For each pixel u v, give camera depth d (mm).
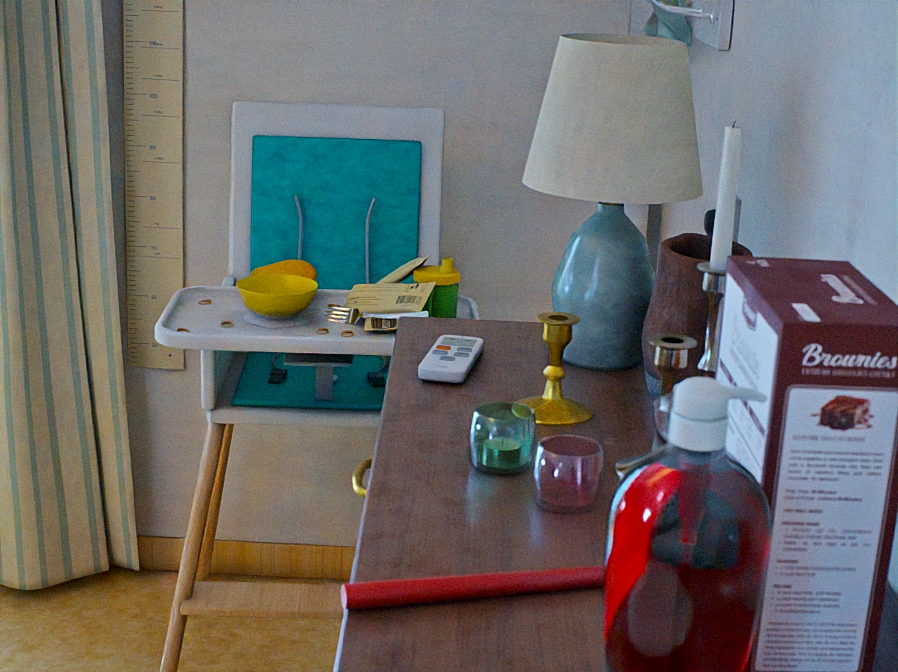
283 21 2667
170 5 2647
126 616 2786
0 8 2420
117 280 2818
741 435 1058
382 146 2536
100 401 2789
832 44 1500
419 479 1396
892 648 1101
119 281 2818
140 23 2658
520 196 2759
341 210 2552
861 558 1001
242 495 2948
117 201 2771
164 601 2856
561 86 1661
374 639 1085
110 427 2801
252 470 2932
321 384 2327
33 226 2616
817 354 956
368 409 2333
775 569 1002
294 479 2936
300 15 2663
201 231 2787
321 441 2911
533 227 2776
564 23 2662
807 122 1600
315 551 2971
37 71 2556
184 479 2940
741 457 1054
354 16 2663
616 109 1626
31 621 2743
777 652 1022
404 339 1847
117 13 2666
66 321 2720
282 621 2802
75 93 2594
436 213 2573
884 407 967
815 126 1562
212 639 2718
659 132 1636
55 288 2688
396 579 1185
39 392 2706
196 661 2634
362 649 1069
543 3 2651
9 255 2565
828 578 1005
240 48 2683
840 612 1013
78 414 2779
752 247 1879
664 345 1383
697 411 928
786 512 989
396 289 2153
